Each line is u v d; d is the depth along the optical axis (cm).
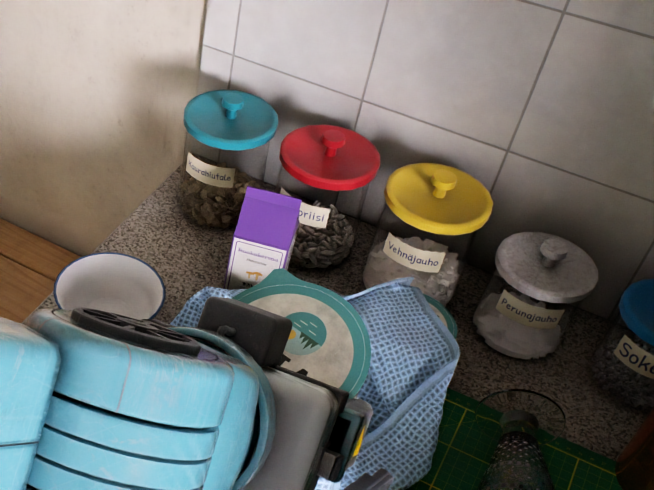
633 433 87.3
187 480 27.7
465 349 94.4
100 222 135.6
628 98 83.5
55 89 125.1
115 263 97.6
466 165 96.3
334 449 41.7
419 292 90.8
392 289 90.8
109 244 104.9
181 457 27.3
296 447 37.4
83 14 114.8
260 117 101.1
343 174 94.2
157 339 27.8
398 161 100.6
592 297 96.8
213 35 104.9
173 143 118.6
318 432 37.4
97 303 97.1
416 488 82.4
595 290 96.1
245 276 96.5
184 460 27.5
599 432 87.3
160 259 103.3
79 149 129.2
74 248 142.6
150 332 28.9
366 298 90.1
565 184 91.4
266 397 35.3
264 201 93.4
